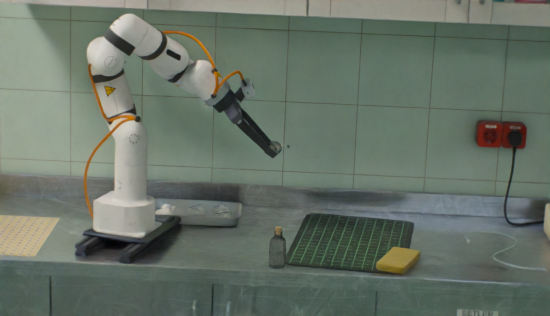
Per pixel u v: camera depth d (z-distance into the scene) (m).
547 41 3.533
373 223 3.526
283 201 3.645
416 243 3.379
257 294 3.170
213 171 3.650
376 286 3.125
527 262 3.265
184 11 3.540
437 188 3.644
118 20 3.142
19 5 3.549
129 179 3.218
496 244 3.398
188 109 3.608
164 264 3.139
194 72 3.203
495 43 3.538
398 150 3.620
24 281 3.179
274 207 3.645
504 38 3.534
